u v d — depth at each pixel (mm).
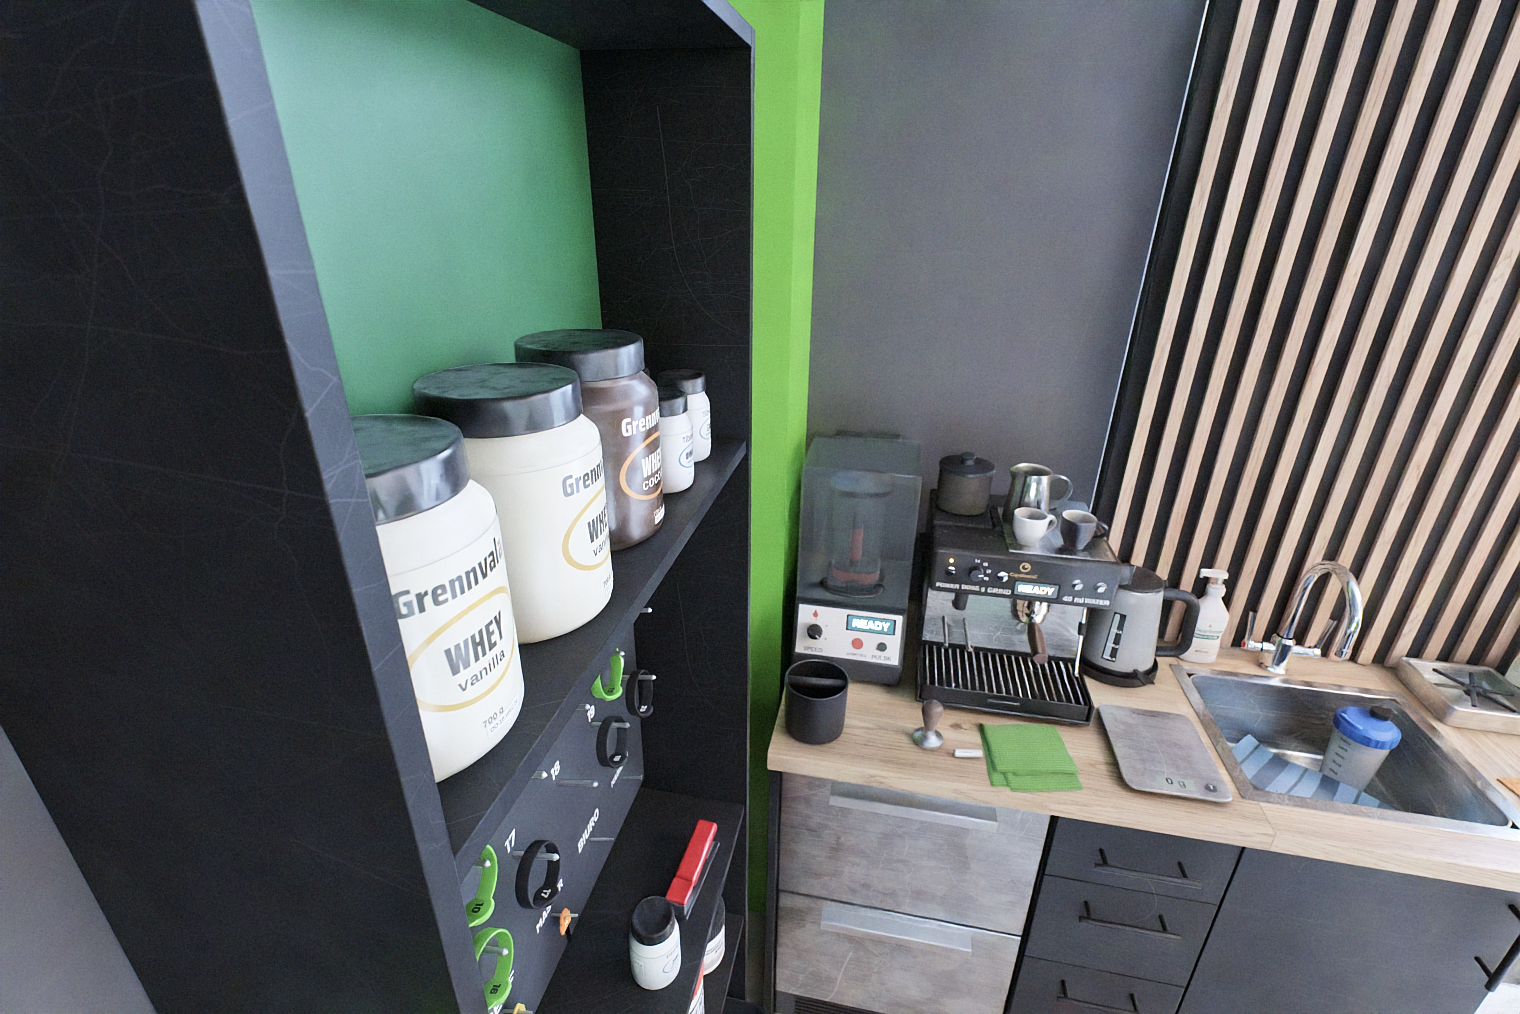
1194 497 1490
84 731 304
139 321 214
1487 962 1187
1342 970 1253
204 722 286
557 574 466
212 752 293
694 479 764
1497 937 1163
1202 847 1206
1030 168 1356
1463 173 1182
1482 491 1369
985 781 1228
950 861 1352
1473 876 1098
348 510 236
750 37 710
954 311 1486
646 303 846
